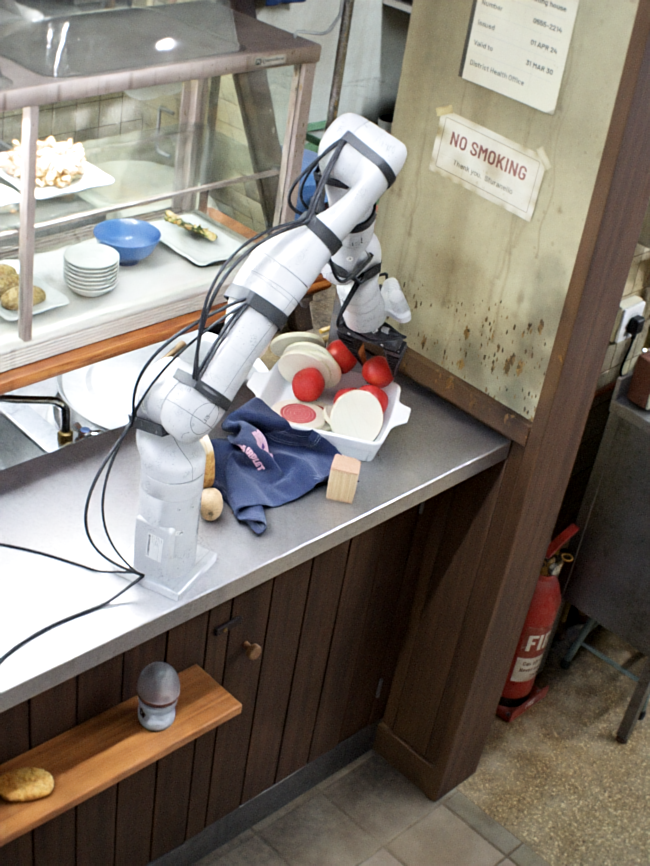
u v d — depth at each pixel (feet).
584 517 9.374
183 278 7.158
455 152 7.103
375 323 6.874
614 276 6.886
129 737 6.463
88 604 5.758
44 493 6.425
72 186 6.369
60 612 5.684
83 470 6.643
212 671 7.185
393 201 7.596
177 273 7.202
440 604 8.406
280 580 7.228
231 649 7.215
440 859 8.591
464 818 8.946
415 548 8.236
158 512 5.700
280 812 8.779
